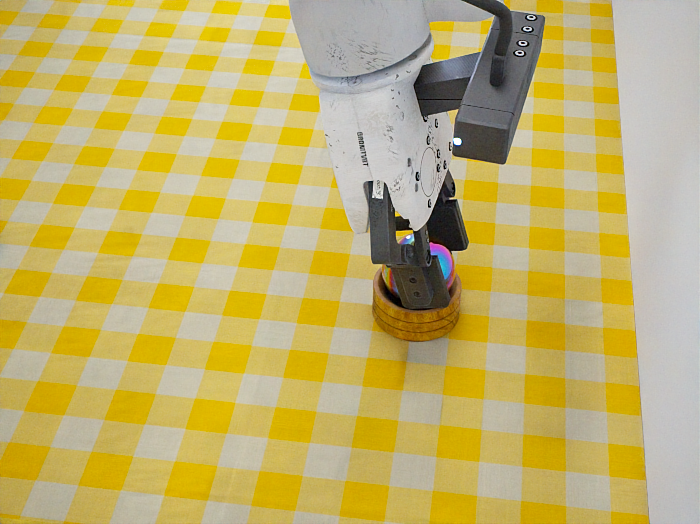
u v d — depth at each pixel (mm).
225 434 724
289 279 836
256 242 867
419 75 685
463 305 817
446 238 794
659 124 781
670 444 636
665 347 679
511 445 720
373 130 663
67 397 746
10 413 736
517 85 648
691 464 577
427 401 747
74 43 1085
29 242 864
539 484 697
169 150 956
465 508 683
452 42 1094
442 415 738
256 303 816
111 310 809
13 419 732
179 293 823
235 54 1073
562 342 790
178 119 991
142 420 732
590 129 986
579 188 923
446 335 794
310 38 652
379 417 737
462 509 683
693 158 649
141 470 702
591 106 1013
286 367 769
